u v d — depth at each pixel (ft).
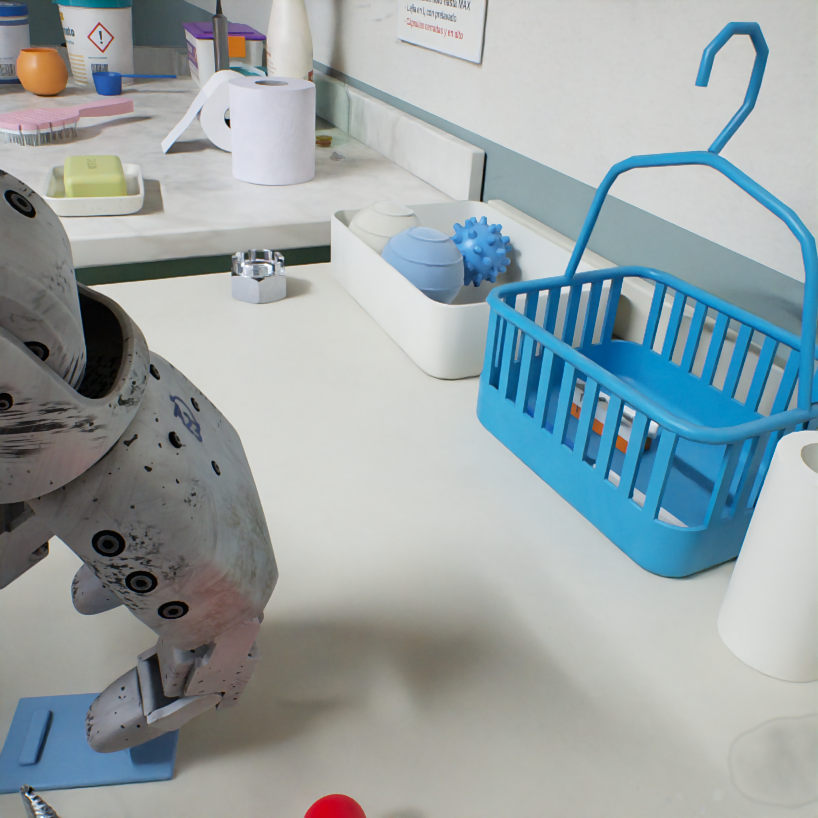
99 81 4.196
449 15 2.828
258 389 1.839
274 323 2.151
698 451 1.700
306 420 1.735
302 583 1.301
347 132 3.761
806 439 1.140
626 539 1.382
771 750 1.078
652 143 2.046
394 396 1.847
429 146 3.021
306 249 2.804
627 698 1.139
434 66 3.033
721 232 1.887
